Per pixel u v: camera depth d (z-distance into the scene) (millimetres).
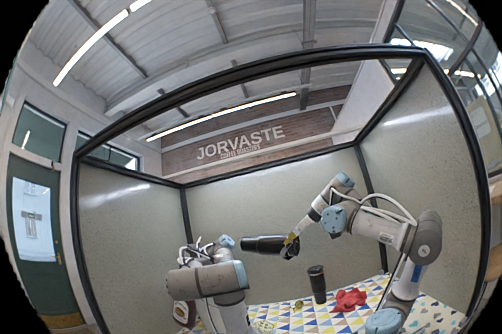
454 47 1705
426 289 397
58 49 989
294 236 507
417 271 260
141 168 3469
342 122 2851
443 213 366
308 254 925
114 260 476
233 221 1043
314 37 2112
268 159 3785
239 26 2085
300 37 2098
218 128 4160
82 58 1467
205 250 549
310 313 669
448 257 312
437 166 387
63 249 1173
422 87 368
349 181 468
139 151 3428
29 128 1082
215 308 636
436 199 404
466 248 230
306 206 993
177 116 3830
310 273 785
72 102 1656
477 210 207
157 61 2261
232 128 4041
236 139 4012
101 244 445
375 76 1518
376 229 299
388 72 1309
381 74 1403
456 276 242
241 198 1068
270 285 914
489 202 157
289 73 3285
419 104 410
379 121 700
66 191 1491
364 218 330
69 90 1587
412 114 462
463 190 272
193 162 4056
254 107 4142
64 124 1611
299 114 3920
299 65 333
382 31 1079
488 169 805
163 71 2389
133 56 1975
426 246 199
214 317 623
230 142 4019
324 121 3788
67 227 1356
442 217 370
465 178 262
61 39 894
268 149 882
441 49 2514
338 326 494
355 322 476
